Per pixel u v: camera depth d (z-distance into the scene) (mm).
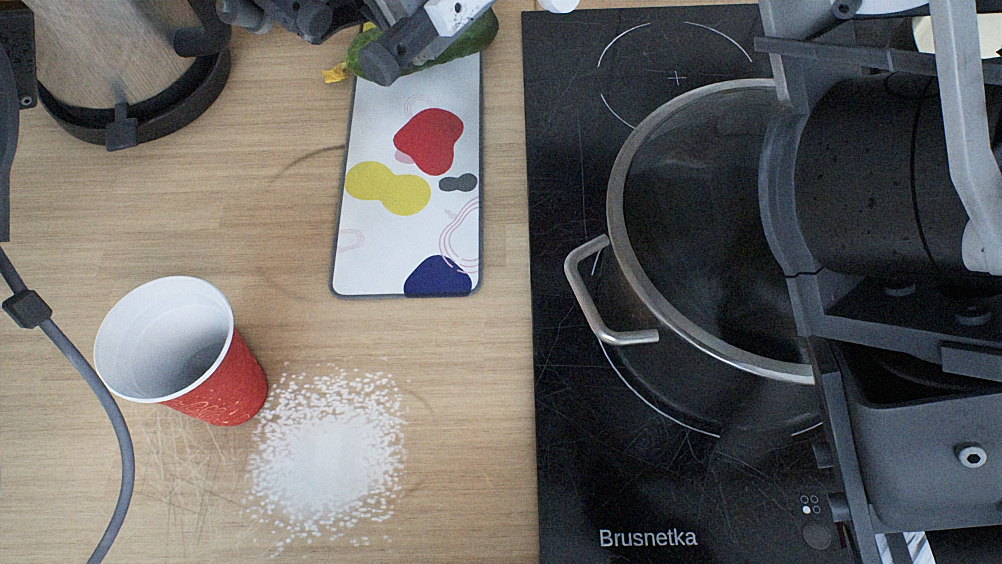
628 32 637
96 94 554
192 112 599
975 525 176
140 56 544
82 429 477
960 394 163
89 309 522
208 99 607
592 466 450
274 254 540
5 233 212
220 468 461
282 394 484
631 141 421
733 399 404
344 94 617
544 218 543
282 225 552
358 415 476
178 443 470
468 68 623
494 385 483
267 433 471
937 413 164
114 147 545
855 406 175
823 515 431
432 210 551
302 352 499
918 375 177
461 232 540
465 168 570
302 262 535
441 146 581
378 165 574
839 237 174
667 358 406
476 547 433
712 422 450
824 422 225
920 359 182
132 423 478
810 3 183
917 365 181
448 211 550
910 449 172
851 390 177
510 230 543
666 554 423
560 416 467
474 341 499
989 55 587
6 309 231
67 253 546
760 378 366
